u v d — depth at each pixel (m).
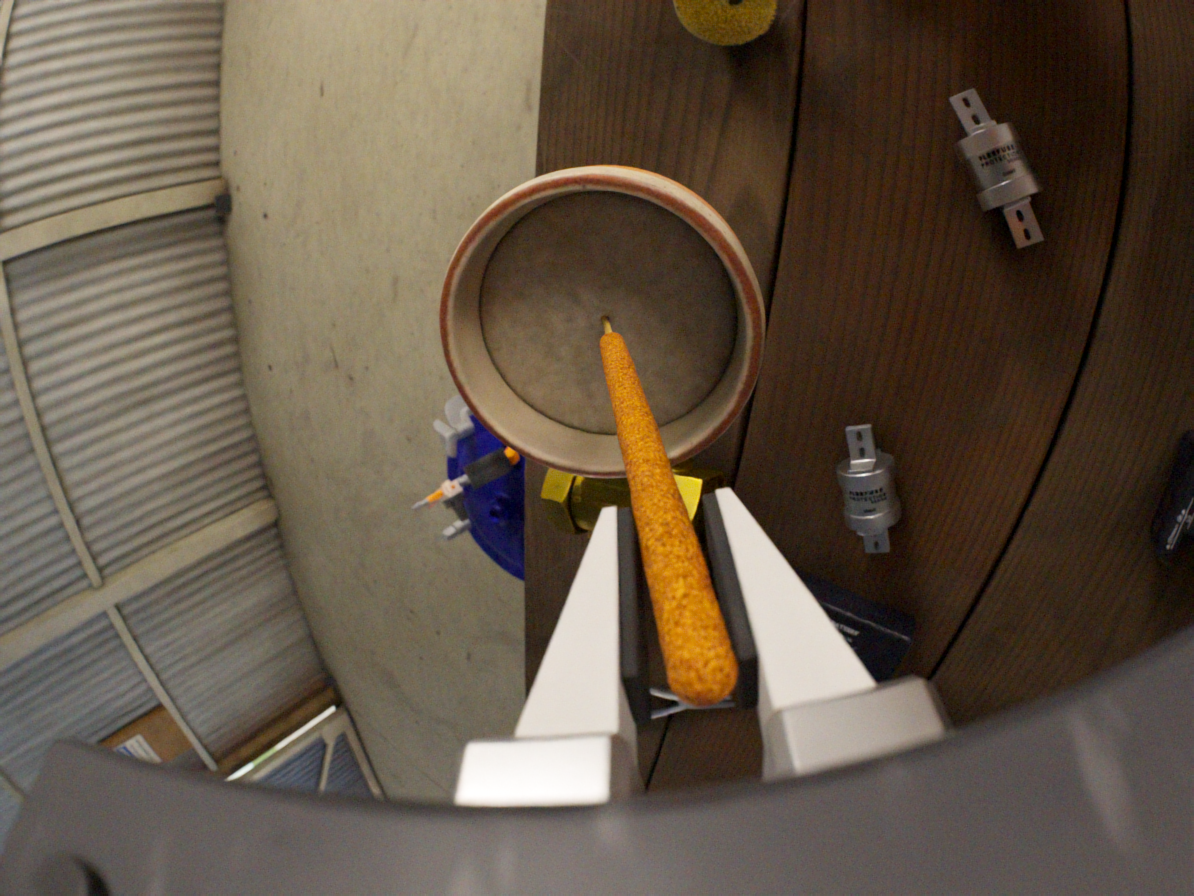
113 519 2.041
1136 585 0.187
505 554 0.934
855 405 0.259
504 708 2.032
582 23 0.256
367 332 1.637
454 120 1.144
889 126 0.197
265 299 2.017
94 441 1.875
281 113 1.541
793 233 0.245
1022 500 0.219
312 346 1.887
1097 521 0.196
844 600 0.287
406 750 3.122
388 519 1.982
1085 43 0.124
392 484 1.868
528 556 0.455
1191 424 0.152
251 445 2.607
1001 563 0.236
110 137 1.468
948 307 0.214
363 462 1.942
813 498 0.290
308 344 1.901
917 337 0.228
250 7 1.461
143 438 2.090
